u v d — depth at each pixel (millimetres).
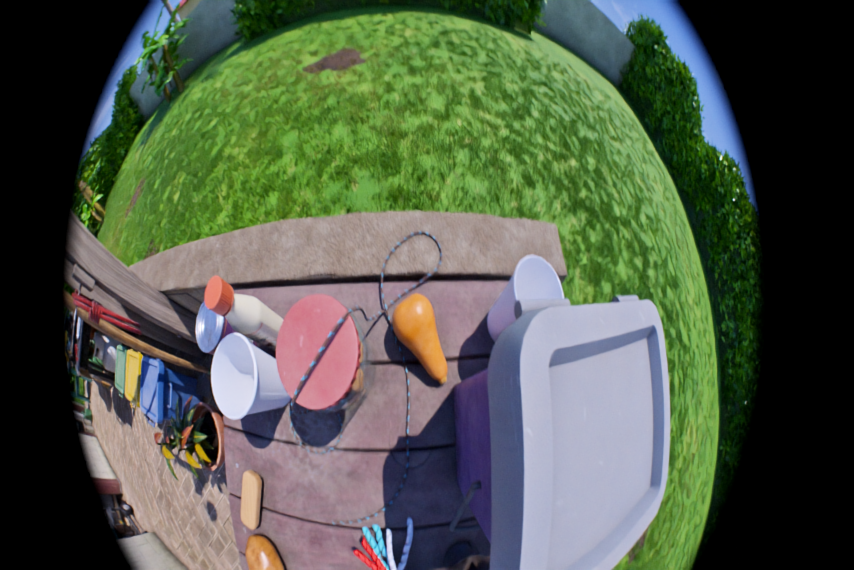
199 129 1640
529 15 2780
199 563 490
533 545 80
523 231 440
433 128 1561
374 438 323
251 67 2093
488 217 441
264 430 304
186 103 2010
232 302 202
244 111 1660
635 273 1416
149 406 476
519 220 447
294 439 308
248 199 1311
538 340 114
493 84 1947
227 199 1301
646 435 108
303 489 285
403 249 407
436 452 323
